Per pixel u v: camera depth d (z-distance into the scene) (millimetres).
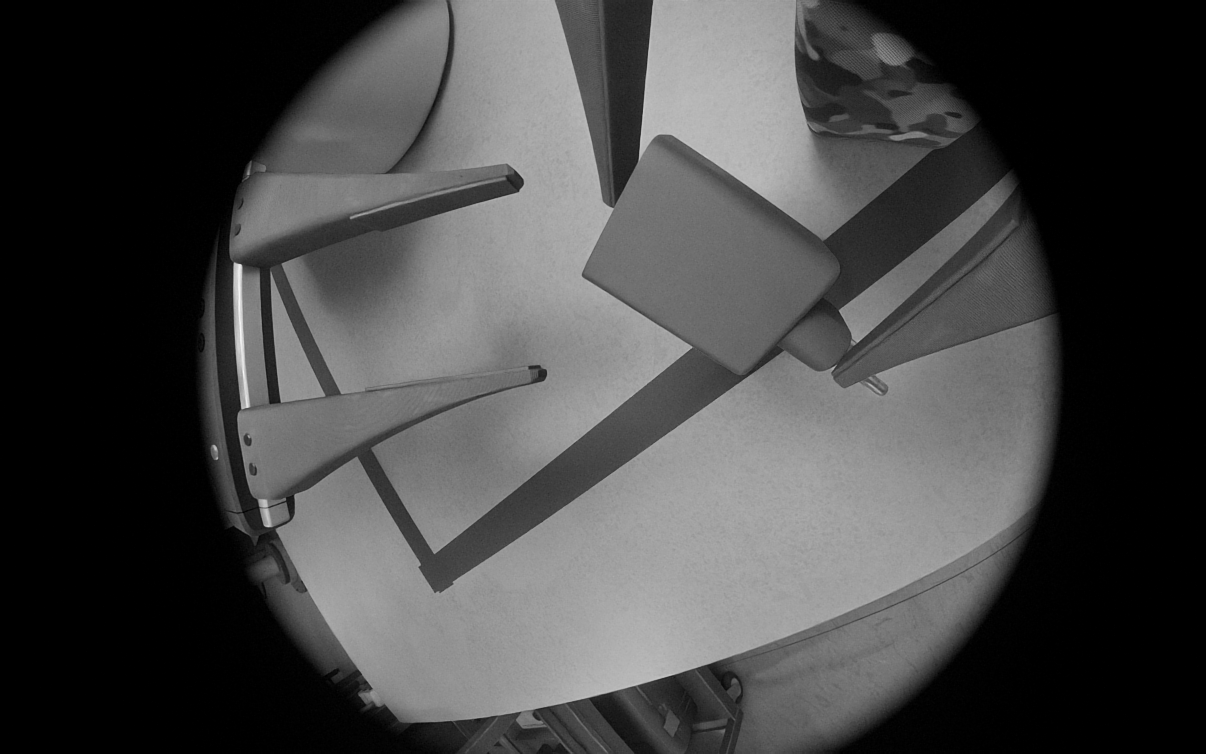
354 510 418
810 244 80
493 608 338
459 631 369
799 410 207
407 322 327
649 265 87
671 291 90
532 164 253
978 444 172
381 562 411
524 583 315
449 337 308
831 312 97
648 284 90
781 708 987
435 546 359
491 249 277
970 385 171
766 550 226
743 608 237
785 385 209
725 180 78
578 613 295
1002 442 167
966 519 178
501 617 336
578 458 272
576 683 311
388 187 104
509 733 684
